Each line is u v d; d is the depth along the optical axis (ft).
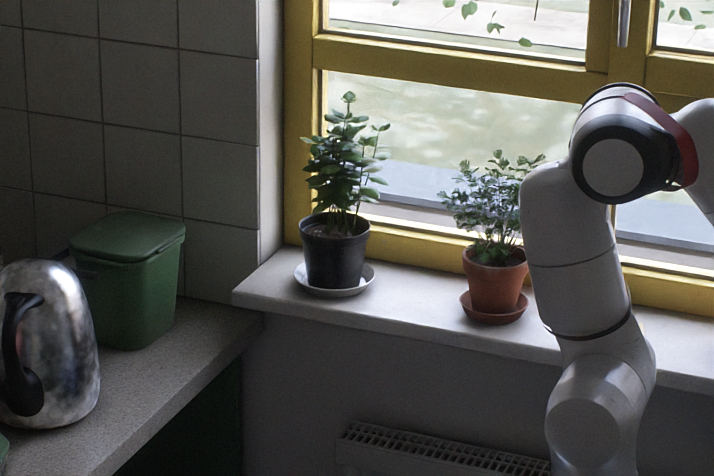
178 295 9.978
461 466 9.270
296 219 9.852
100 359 9.203
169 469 10.341
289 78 9.542
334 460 9.574
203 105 9.438
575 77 8.893
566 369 6.981
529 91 9.017
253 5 9.101
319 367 9.798
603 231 6.687
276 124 9.589
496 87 9.079
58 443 8.361
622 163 6.297
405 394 9.644
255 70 9.238
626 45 8.507
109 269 9.095
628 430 6.717
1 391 8.369
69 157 9.902
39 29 9.668
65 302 8.290
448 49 9.207
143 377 9.018
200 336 9.481
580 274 6.673
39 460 8.208
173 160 9.640
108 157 9.799
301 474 10.117
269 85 9.412
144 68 9.496
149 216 9.510
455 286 9.434
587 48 8.828
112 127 9.715
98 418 8.600
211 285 9.846
